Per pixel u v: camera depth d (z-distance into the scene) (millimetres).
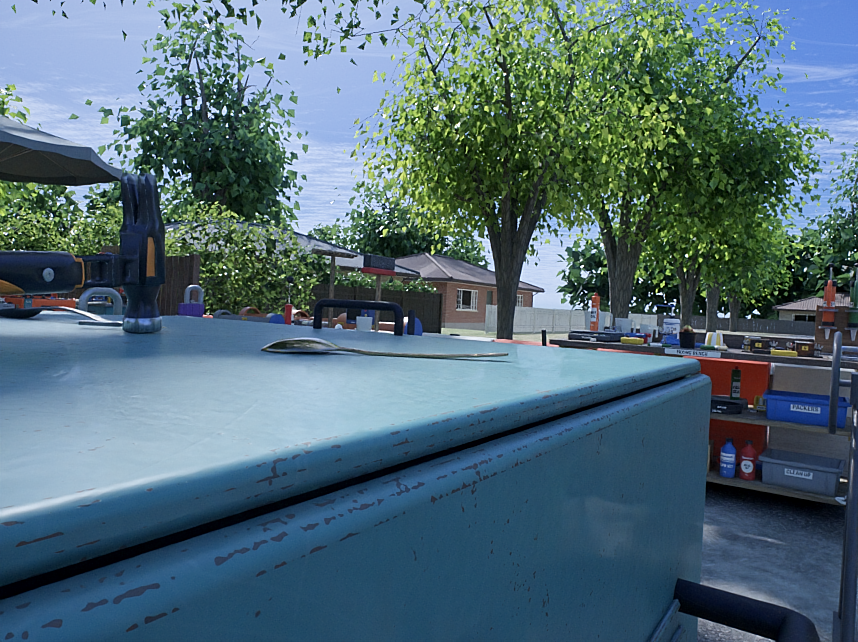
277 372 327
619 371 436
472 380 336
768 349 3541
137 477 130
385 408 232
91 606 110
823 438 3907
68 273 473
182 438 168
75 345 422
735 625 492
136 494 125
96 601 111
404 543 185
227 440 168
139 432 172
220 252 9017
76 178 6835
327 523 159
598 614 347
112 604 113
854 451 1821
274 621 143
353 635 167
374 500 177
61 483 124
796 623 458
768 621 478
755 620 482
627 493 384
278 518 153
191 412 205
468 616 221
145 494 127
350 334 747
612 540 362
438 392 283
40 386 242
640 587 423
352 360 416
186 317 1014
